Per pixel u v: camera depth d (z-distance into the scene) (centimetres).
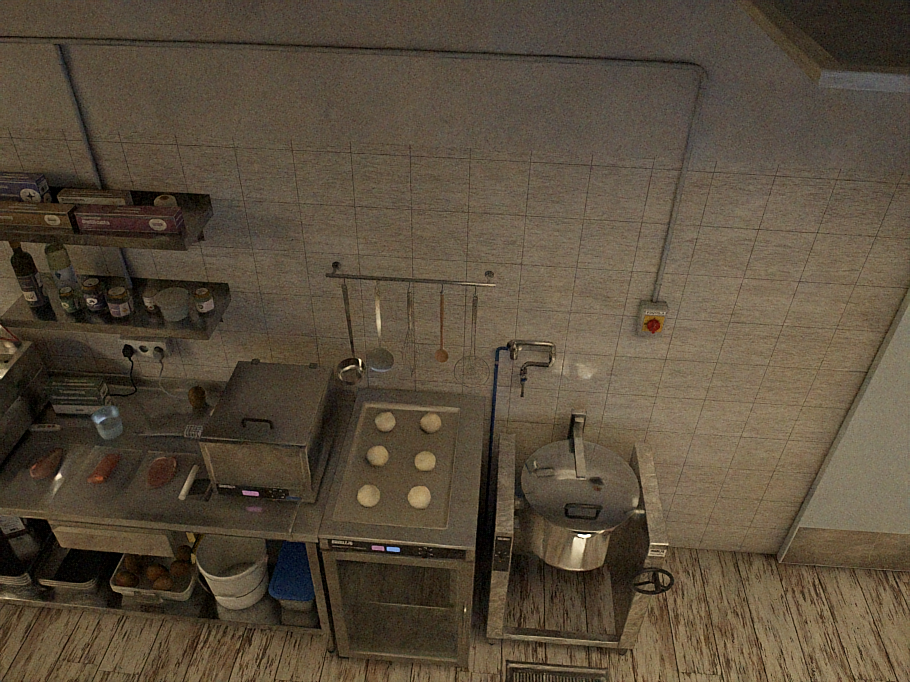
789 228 241.8
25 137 243.6
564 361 285.5
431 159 237.1
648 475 280.3
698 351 277.1
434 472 264.9
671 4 201.9
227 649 306.8
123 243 236.0
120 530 263.4
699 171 232.0
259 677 297.4
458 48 214.3
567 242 252.2
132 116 235.9
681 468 317.9
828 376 279.5
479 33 211.1
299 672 299.6
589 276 260.1
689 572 341.6
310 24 213.3
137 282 277.8
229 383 267.8
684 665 304.9
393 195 246.4
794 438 301.4
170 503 261.2
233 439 245.4
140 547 269.2
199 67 224.0
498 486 274.6
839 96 213.5
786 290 256.9
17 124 240.8
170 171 247.4
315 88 225.3
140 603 302.4
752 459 311.0
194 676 297.0
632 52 210.9
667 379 287.0
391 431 281.1
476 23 209.5
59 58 223.3
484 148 233.2
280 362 298.1
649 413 299.1
